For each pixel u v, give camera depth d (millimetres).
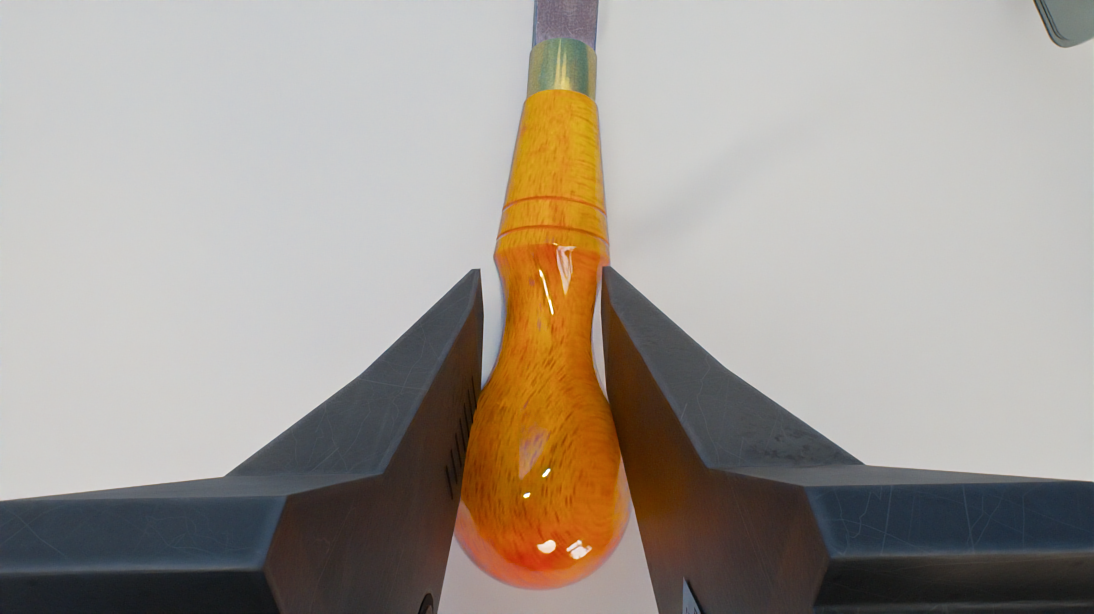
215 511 51
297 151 139
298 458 76
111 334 129
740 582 68
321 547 59
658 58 153
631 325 103
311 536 57
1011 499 51
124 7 137
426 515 92
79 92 134
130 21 137
